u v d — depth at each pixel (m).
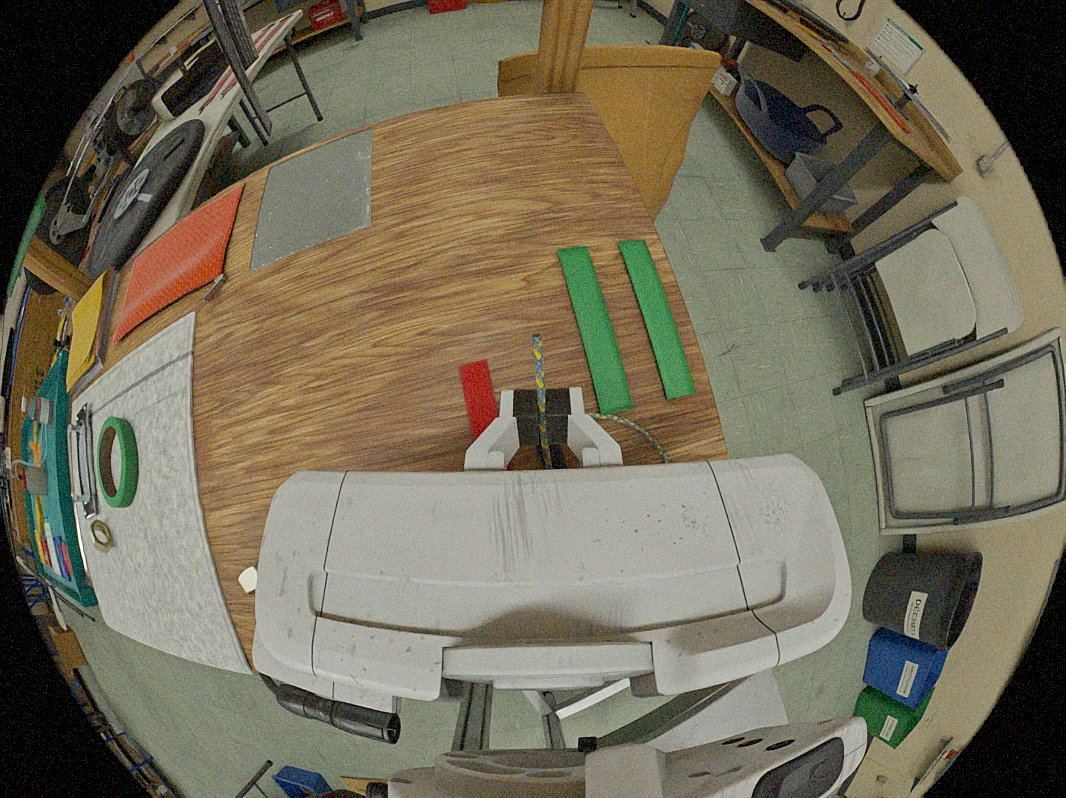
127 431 0.218
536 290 0.278
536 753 0.086
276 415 0.252
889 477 1.079
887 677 0.822
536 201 0.291
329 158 0.290
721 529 0.104
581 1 0.188
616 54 0.427
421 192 0.287
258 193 0.281
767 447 1.147
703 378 0.277
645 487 0.115
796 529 0.099
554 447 0.261
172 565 0.217
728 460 0.121
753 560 0.097
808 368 1.205
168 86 0.282
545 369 0.270
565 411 0.151
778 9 0.481
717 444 0.270
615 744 0.295
